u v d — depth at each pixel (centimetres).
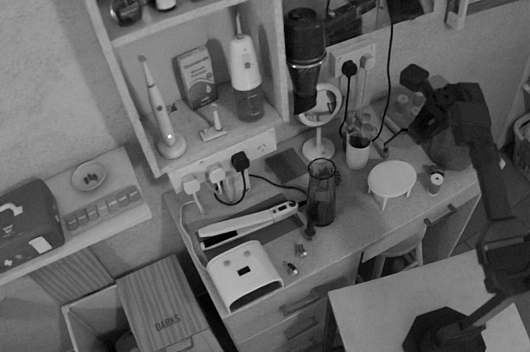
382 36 126.4
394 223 115.9
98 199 99.0
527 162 202.1
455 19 128.8
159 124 90.0
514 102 199.6
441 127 83.2
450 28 138.5
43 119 92.9
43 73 85.3
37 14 75.8
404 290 108.1
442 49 144.5
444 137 117.6
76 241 92.0
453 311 101.8
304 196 124.2
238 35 84.3
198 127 101.0
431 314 102.1
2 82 81.3
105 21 72.6
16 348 149.2
